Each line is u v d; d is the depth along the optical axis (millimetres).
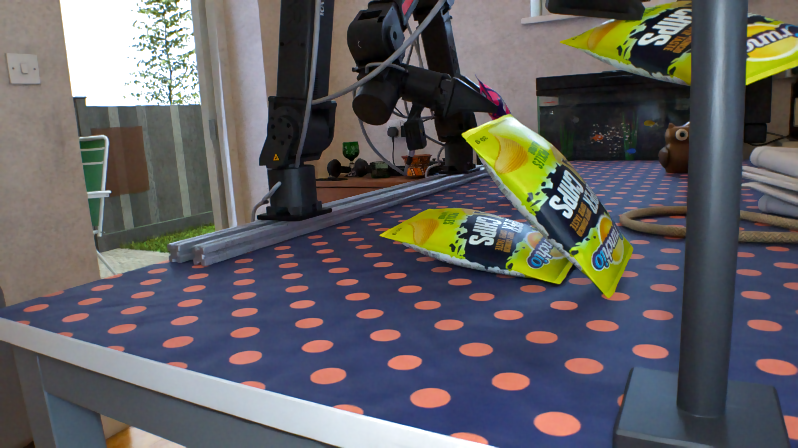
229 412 293
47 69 1554
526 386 263
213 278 498
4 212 1470
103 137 3631
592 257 389
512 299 392
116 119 4919
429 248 461
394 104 831
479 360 295
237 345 336
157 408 344
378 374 286
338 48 2521
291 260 550
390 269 494
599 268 389
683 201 763
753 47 311
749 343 291
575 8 418
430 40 1032
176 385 312
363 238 638
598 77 1658
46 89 1555
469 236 456
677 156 1096
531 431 224
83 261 1681
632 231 590
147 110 5208
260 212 2525
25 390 439
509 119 465
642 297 378
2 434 1288
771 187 618
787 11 1669
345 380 281
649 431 197
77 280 1666
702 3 180
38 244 1556
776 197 590
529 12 2071
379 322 362
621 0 382
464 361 295
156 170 5329
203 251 541
